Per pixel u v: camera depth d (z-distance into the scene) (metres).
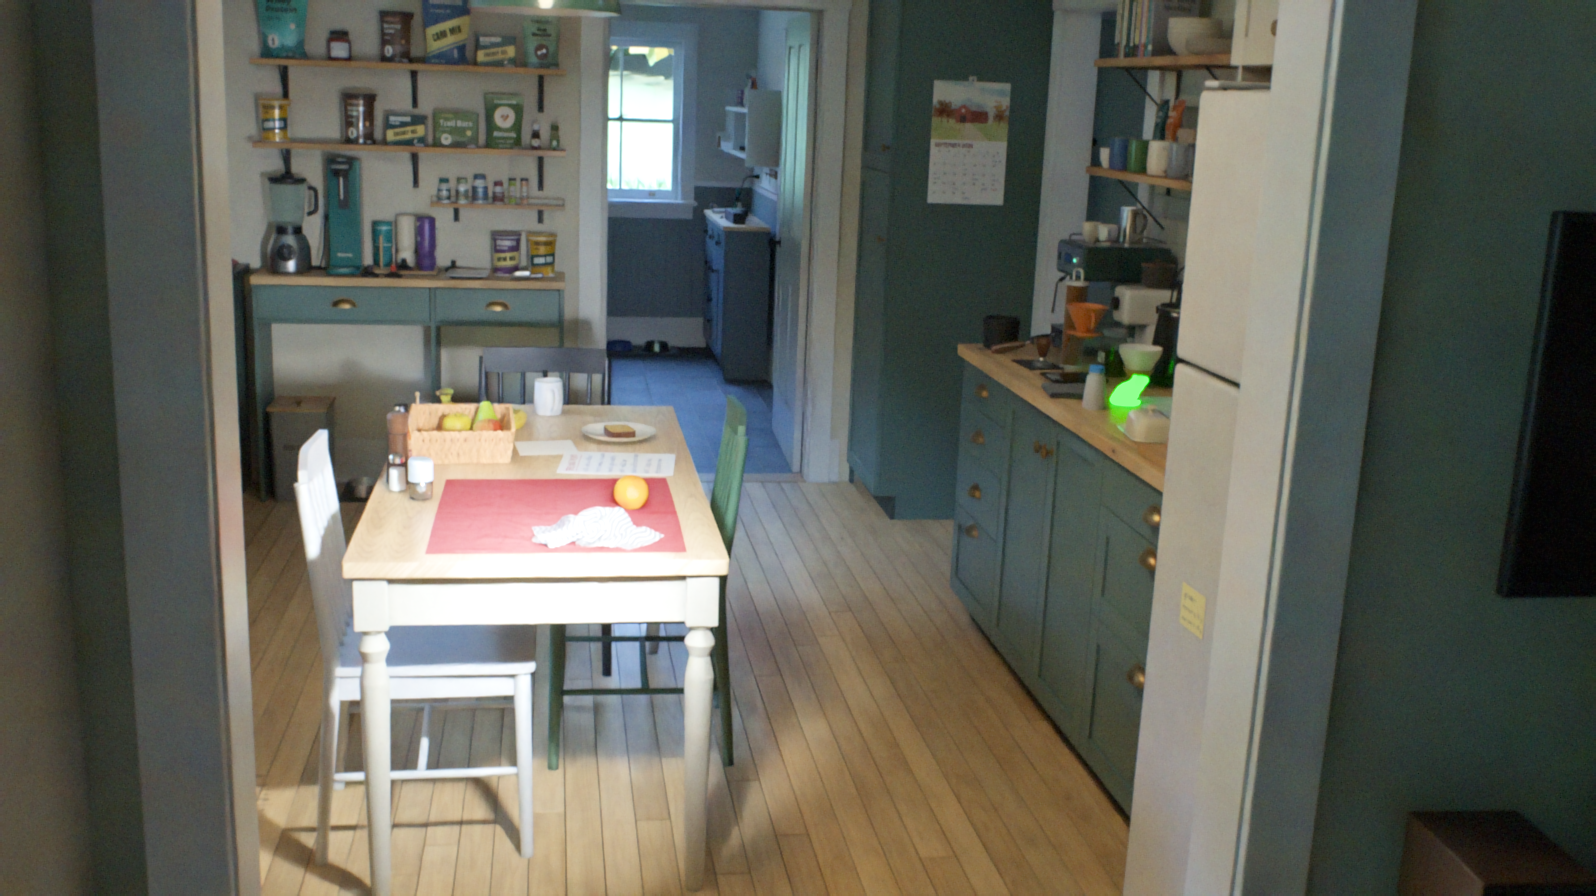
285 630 4.634
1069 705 3.845
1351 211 1.713
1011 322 4.673
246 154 6.001
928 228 5.872
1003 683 4.455
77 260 1.530
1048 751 3.998
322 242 6.125
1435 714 1.908
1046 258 5.845
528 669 3.232
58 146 1.502
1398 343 1.781
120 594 1.614
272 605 4.847
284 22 5.774
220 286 1.613
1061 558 3.911
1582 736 1.952
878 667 4.540
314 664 4.377
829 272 6.462
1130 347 4.168
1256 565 1.853
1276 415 1.802
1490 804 1.953
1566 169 1.764
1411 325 1.778
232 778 1.681
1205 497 2.631
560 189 6.225
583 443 3.955
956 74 5.752
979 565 4.664
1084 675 3.715
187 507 1.586
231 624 1.673
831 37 6.236
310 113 6.004
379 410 6.317
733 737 4.006
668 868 3.317
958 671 4.534
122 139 1.492
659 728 4.044
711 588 3.054
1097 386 3.833
